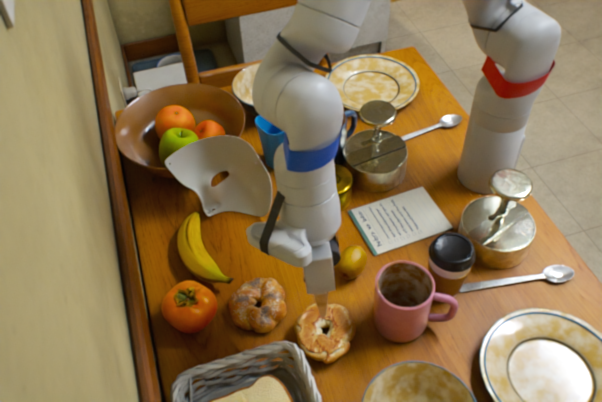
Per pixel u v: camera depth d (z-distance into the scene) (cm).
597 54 259.4
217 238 103.3
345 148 110.2
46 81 58.3
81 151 69.3
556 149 221.5
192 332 88.9
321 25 59.9
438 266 86.4
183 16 133.8
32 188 42.0
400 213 105.2
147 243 103.1
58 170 52.9
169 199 109.7
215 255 100.9
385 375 79.8
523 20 85.5
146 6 252.5
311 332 87.5
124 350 63.4
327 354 85.4
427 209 105.6
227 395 78.5
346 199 105.1
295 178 67.7
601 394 81.9
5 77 42.4
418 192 108.4
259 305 94.2
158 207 108.5
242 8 136.8
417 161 114.2
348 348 86.7
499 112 94.8
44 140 50.2
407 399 81.8
